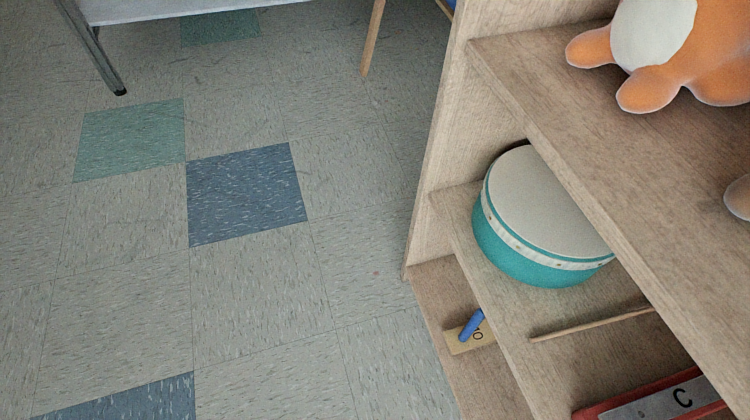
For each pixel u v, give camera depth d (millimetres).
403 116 1267
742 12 282
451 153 567
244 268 936
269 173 1110
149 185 1073
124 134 1184
